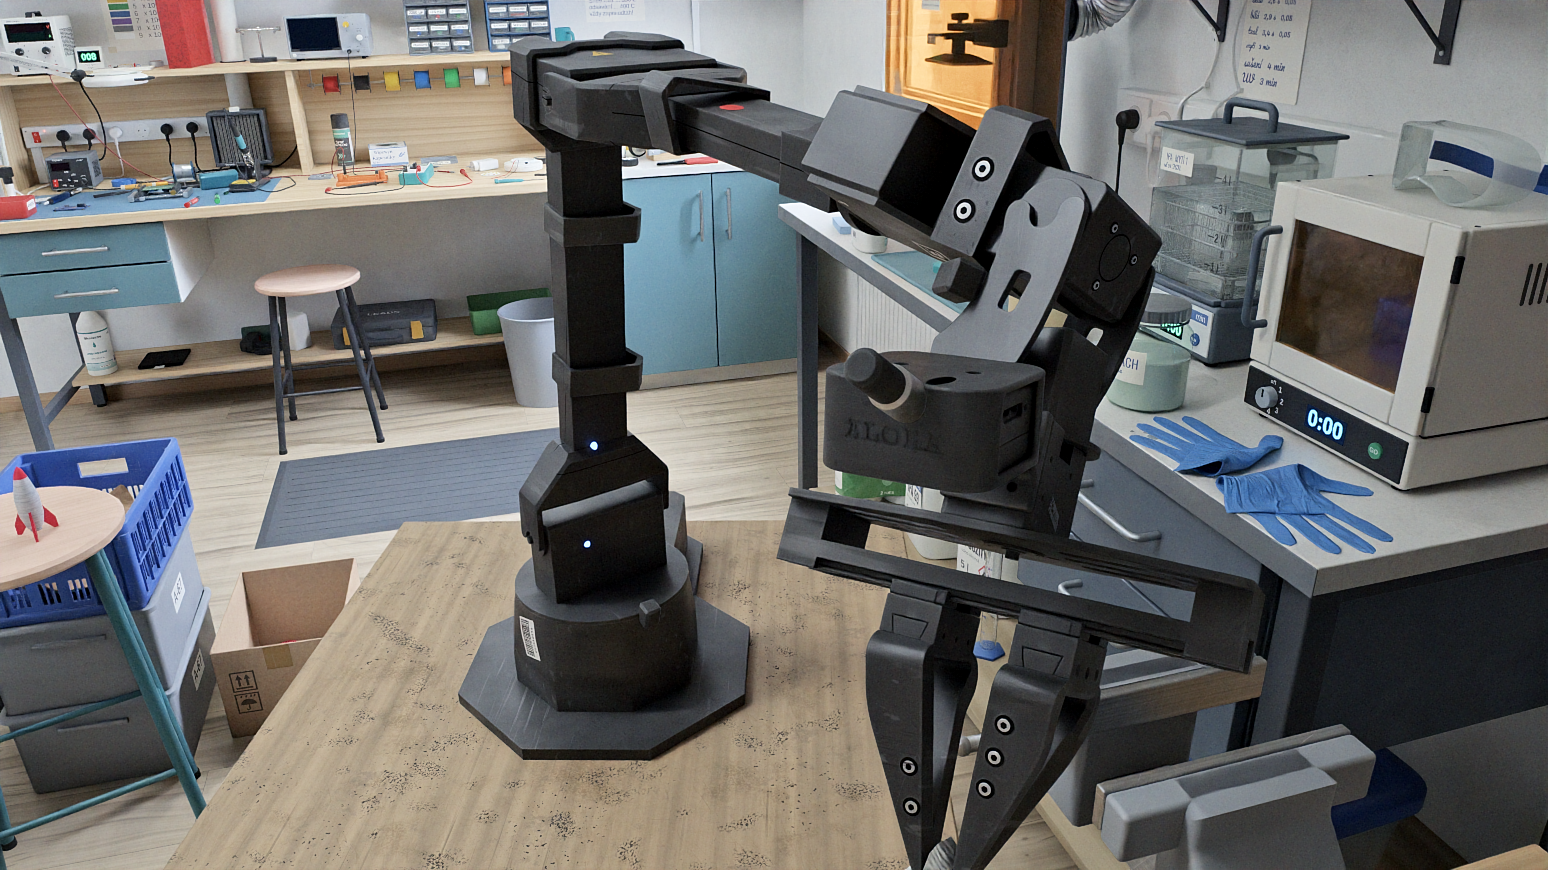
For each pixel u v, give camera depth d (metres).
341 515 2.997
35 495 1.549
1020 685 0.315
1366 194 1.130
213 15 3.439
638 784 0.696
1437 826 1.646
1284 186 1.188
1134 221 0.357
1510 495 1.092
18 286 3.036
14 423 3.670
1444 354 1.031
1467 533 1.022
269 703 2.123
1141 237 0.363
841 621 0.865
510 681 0.783
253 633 2.370
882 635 0.343
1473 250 0.992
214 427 3.608
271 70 3.375
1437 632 1.169
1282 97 1.768
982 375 0.270
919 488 2.324
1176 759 0.619
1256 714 1.123
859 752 0.721
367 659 0.826
